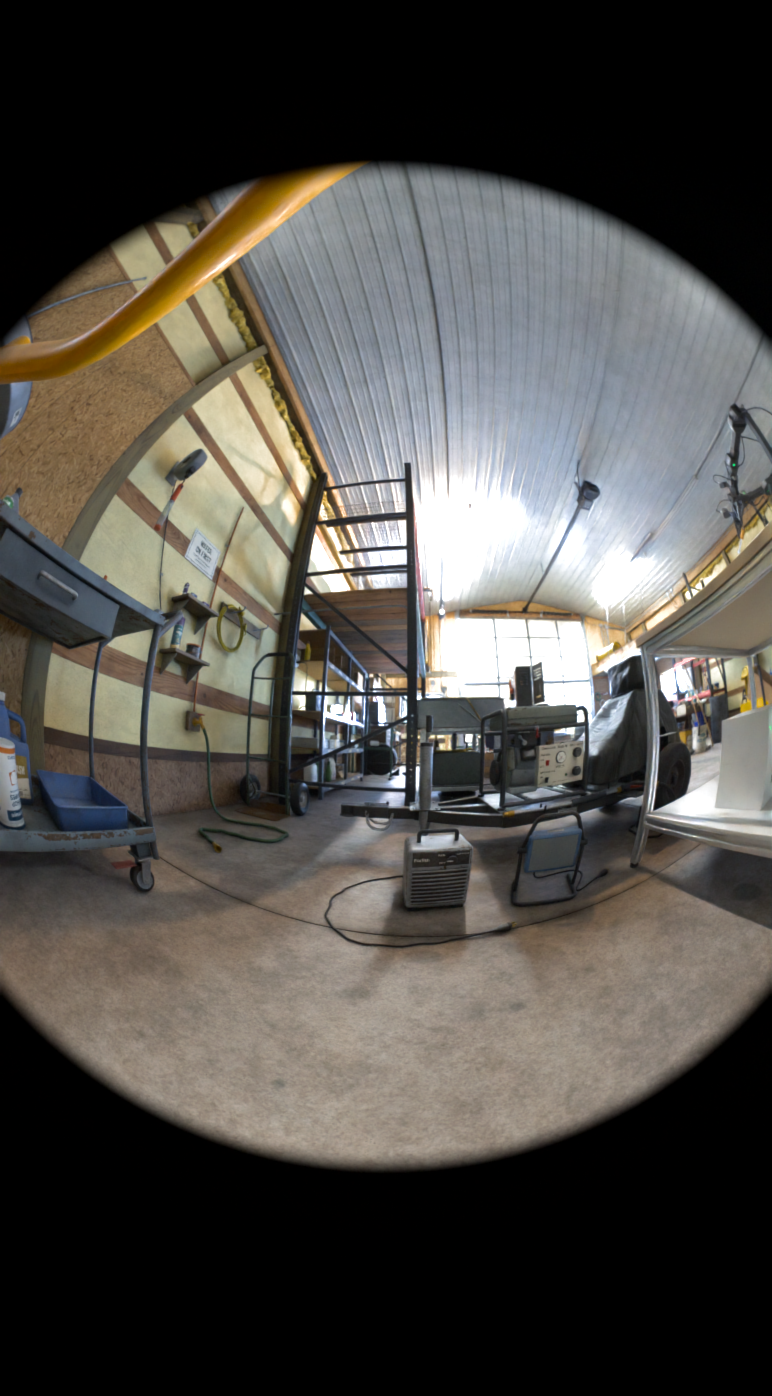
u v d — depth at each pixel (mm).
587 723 1167
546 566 6896
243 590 2221
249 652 2359
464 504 4716
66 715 609
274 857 1069
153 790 1143
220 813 1448
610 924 309
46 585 228
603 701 7759
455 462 3715
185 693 1558
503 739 1195
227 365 922
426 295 748
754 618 292
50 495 254
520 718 1258
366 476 3880
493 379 2046
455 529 5422
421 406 2637
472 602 8784
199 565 1629
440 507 4764
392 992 280
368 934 545
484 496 4507
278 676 2802
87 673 773
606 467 3096
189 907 447
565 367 1431
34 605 227
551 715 1246
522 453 3406
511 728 1203
